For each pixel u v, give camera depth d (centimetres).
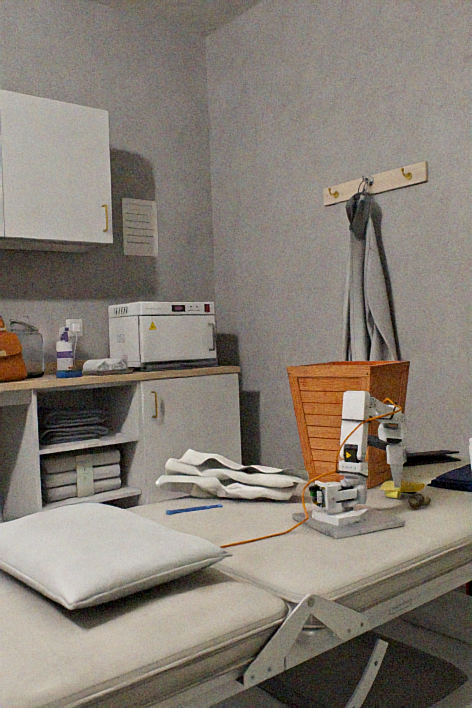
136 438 290.4
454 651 162.4
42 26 311.0
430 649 164.1
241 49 348.1
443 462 191.6
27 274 305.4
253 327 349.9
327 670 152.2
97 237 292.8
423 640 169.1
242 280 355.4
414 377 271.3
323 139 305.2
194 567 103.6
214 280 374.4
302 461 324.9
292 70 319.1
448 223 255.9
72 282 319.6
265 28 332.8
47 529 111.7
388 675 148.7
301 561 113.5
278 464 338.8
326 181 304.9
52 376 291.7
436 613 173.8
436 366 262.9
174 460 164.5
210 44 368.8
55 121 280.7
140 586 97.3
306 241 316.6
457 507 143.3
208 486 157.1
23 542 108.1
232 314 363.3
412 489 151.0
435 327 262.5
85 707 76.3
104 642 85.5
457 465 186.9
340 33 294.3
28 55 306.5
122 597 99.7
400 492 152.7
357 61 287.5
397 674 148.9
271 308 338.2
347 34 291.2
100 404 318.8
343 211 297.6
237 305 359.6
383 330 269.3
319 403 168.5
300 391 171.4
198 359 323.3
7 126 267.5
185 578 107.4
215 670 88.4
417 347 269.6
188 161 364.0
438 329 261.5
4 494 290.9
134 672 81.0
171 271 356.1
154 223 349.3
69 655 82.2
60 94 316.5
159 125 352.2
